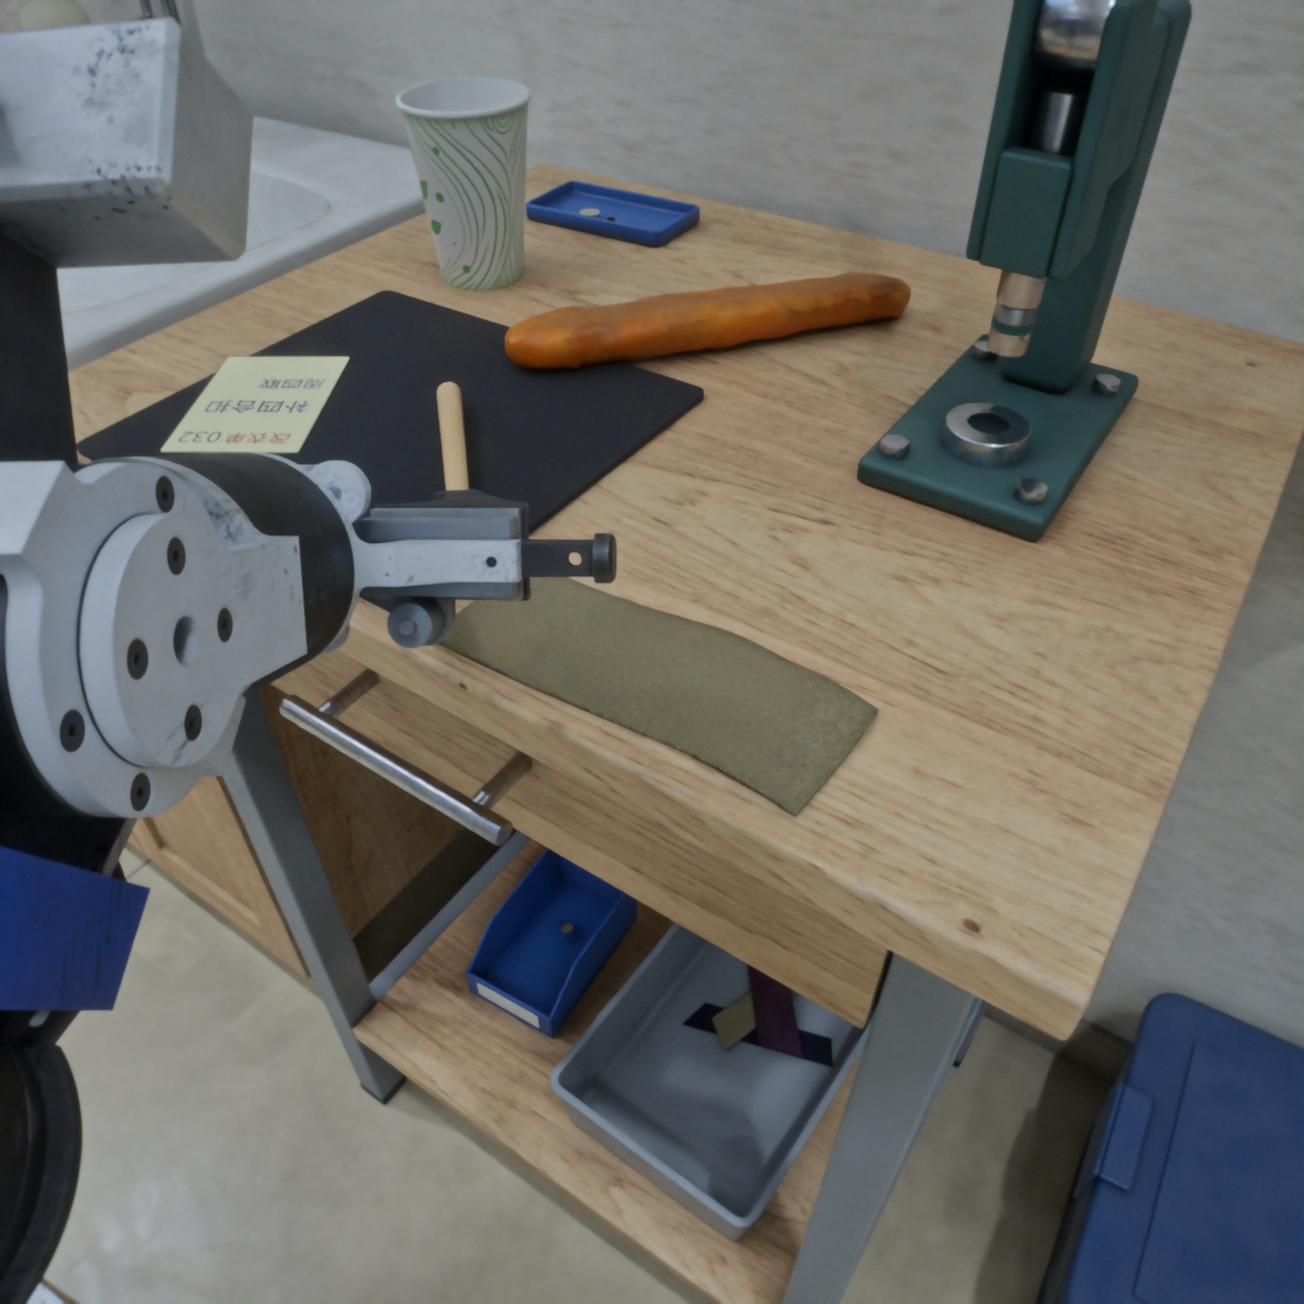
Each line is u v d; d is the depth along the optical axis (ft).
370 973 4.042
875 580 1.410
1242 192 1.927
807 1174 2.911
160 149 0.431
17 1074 0.499
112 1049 3.799
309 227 2.501
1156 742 1.186
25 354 0.494
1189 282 2.075
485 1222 3.358
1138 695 1.243
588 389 1.782
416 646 0.870
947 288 2.127
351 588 0.816
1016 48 1.181
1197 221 2.002
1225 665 2.519
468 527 0.859
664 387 1.786
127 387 1.837
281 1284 3.213
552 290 2.124
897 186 2.312
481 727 1.308
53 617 0.447
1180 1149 2.732
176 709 0.518
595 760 1.194
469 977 3.266
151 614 0.494
